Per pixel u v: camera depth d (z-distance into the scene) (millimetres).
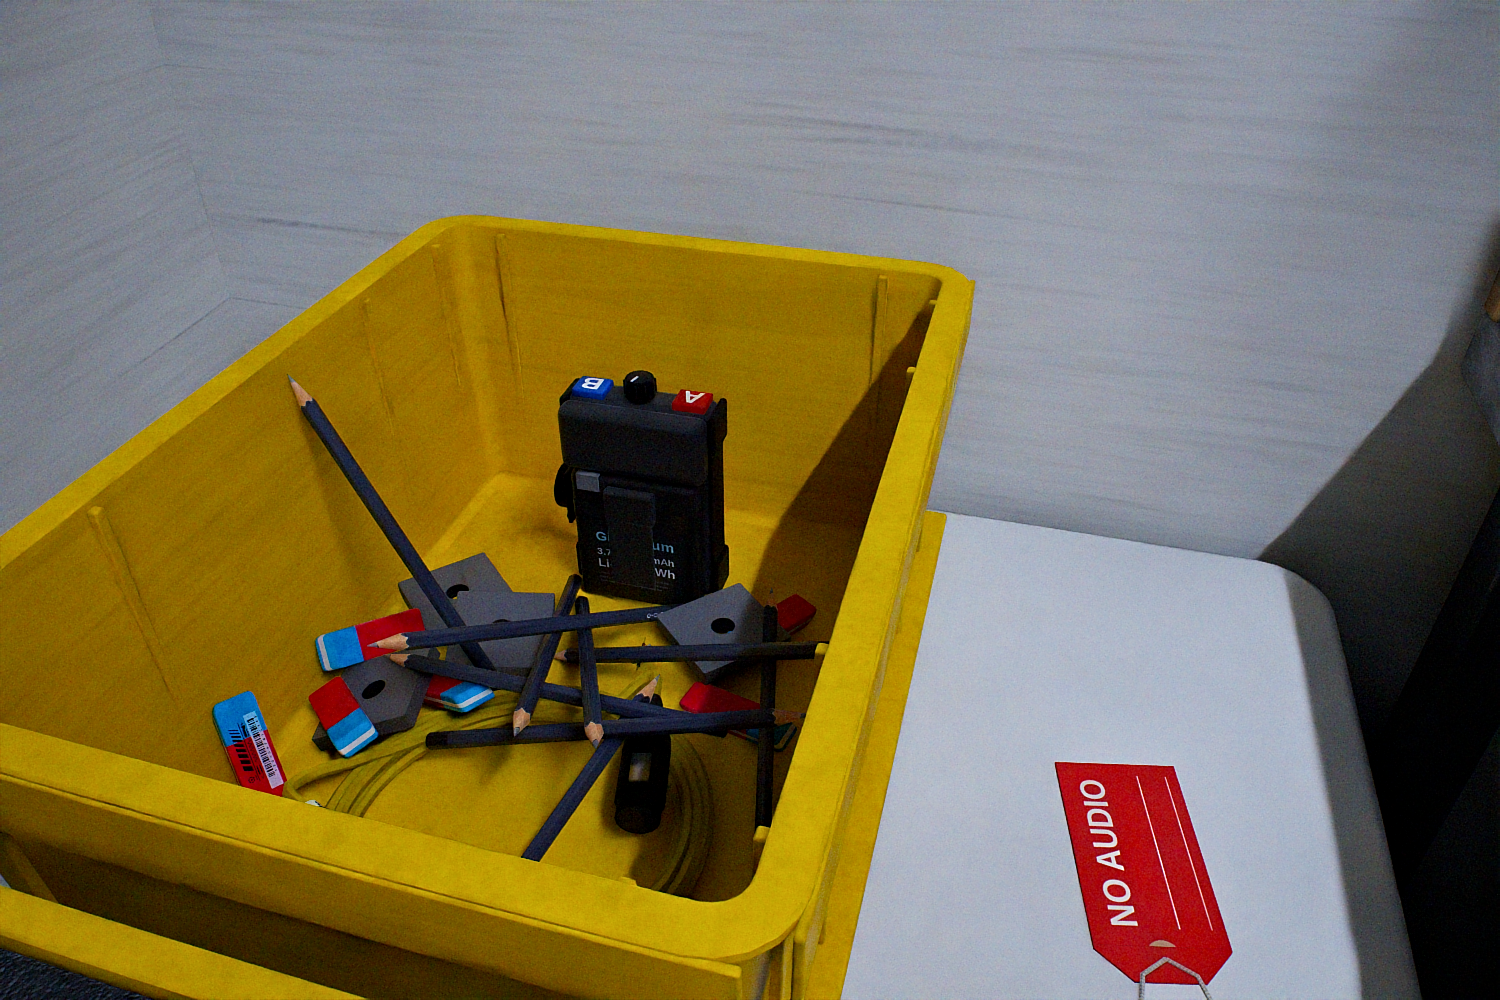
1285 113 517
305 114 658
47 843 296
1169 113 531
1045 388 632
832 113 575
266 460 474
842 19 547
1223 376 599
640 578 569
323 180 681
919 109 562
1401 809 643
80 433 647
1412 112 502
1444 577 631
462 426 638
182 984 236
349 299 518
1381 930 433
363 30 617
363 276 538
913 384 450
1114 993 412
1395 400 581
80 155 615
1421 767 622
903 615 564
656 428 521
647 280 586
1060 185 565
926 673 554
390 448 567
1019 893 449
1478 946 791
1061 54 529
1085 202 567
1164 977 416
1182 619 587
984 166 570
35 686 370
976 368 637
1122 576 617
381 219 686
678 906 251
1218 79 517
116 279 656
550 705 513
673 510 545
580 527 568
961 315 503
